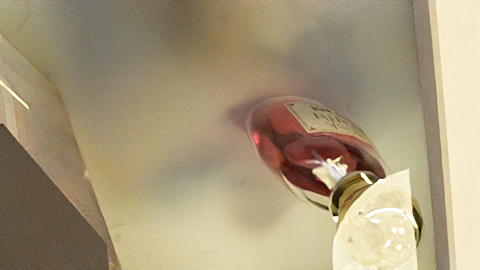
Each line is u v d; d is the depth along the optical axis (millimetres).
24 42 386
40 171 90
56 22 387
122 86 406
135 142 418
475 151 191
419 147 462
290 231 460
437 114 186
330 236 468
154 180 429
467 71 182
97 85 403
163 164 427
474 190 195
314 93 434
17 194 81
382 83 442
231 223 449
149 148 422
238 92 423
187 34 405
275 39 418
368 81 439
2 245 72
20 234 76
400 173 465
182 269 451
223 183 439
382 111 448
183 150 427
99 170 419
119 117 412
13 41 385
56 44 391
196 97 418
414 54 440
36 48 389
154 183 429
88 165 416
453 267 202
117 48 399
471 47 181
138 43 401
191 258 450
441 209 198
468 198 195
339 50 429
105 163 418
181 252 448
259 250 459
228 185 440
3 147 85
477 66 183
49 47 390
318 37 423
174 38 404
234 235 452
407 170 465
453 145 188
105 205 427
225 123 427
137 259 442
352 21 425
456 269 202
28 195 83
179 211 438
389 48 435
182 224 442
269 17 413
